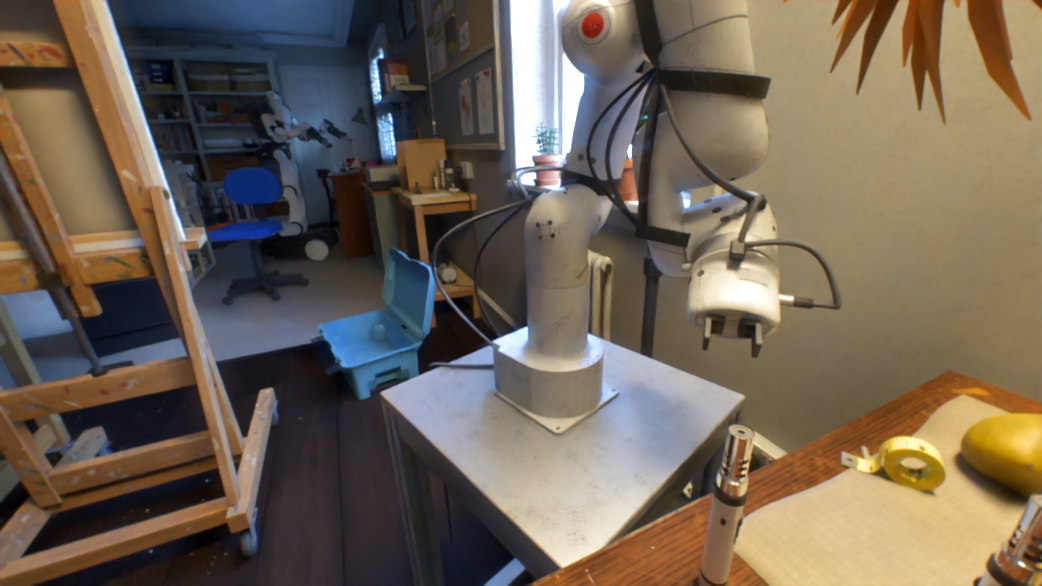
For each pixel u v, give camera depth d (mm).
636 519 394
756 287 342
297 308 2766
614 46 376
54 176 920
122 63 889
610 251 1224
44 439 1302
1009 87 88
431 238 3192
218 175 4986
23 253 930
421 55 2891
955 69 497
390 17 3688
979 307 514
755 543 307
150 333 2266
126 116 890
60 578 1036
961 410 444
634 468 441
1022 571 186
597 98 510
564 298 483
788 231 724
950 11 492
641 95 504
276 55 5026
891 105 561
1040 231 457
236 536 1146
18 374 1262
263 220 3138
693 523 326
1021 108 88
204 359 1013
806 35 643
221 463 1032
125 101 913
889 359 615
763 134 365
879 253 604
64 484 1076
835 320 677
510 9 1503
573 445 478
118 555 976
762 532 315
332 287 3161
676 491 461
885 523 318
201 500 1268
